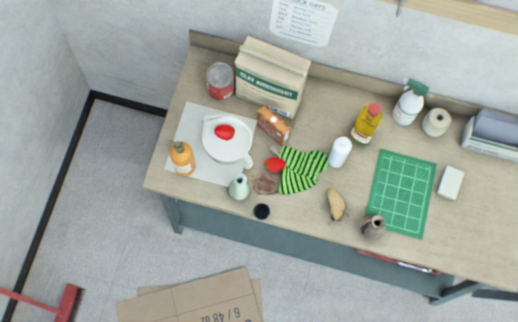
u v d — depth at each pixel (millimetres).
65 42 2918
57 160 3206
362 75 2473
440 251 2371
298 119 2519
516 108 2411
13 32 2412
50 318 3139
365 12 2110
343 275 3239
